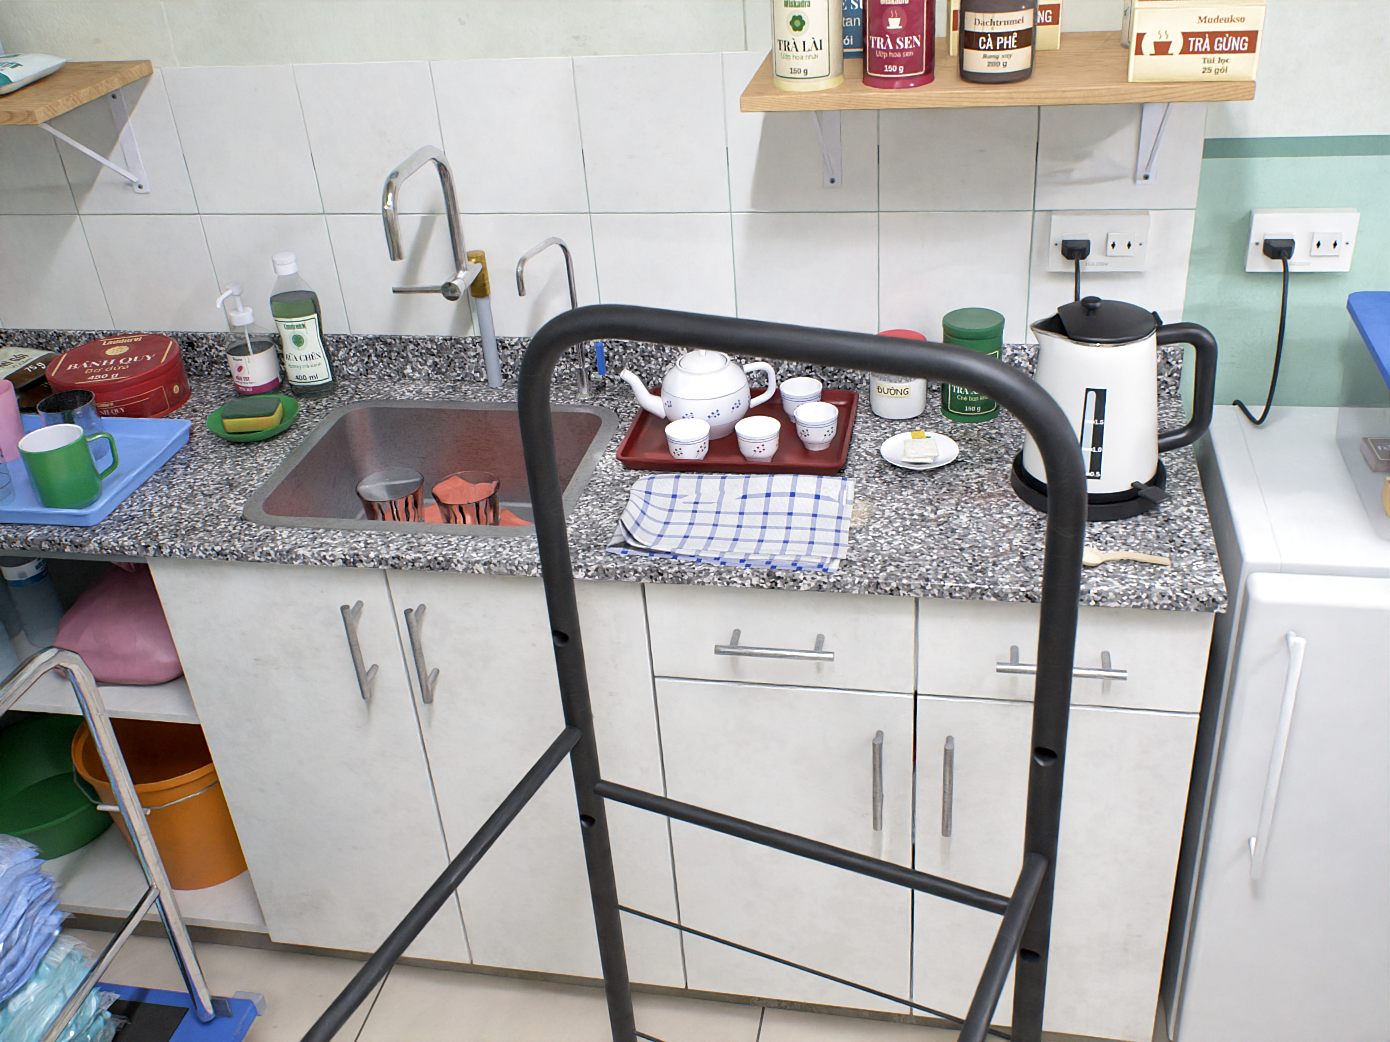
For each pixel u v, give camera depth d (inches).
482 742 71.04
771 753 67.49
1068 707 44.23
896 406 72.10
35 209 81.53
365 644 69.11
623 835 72.51
